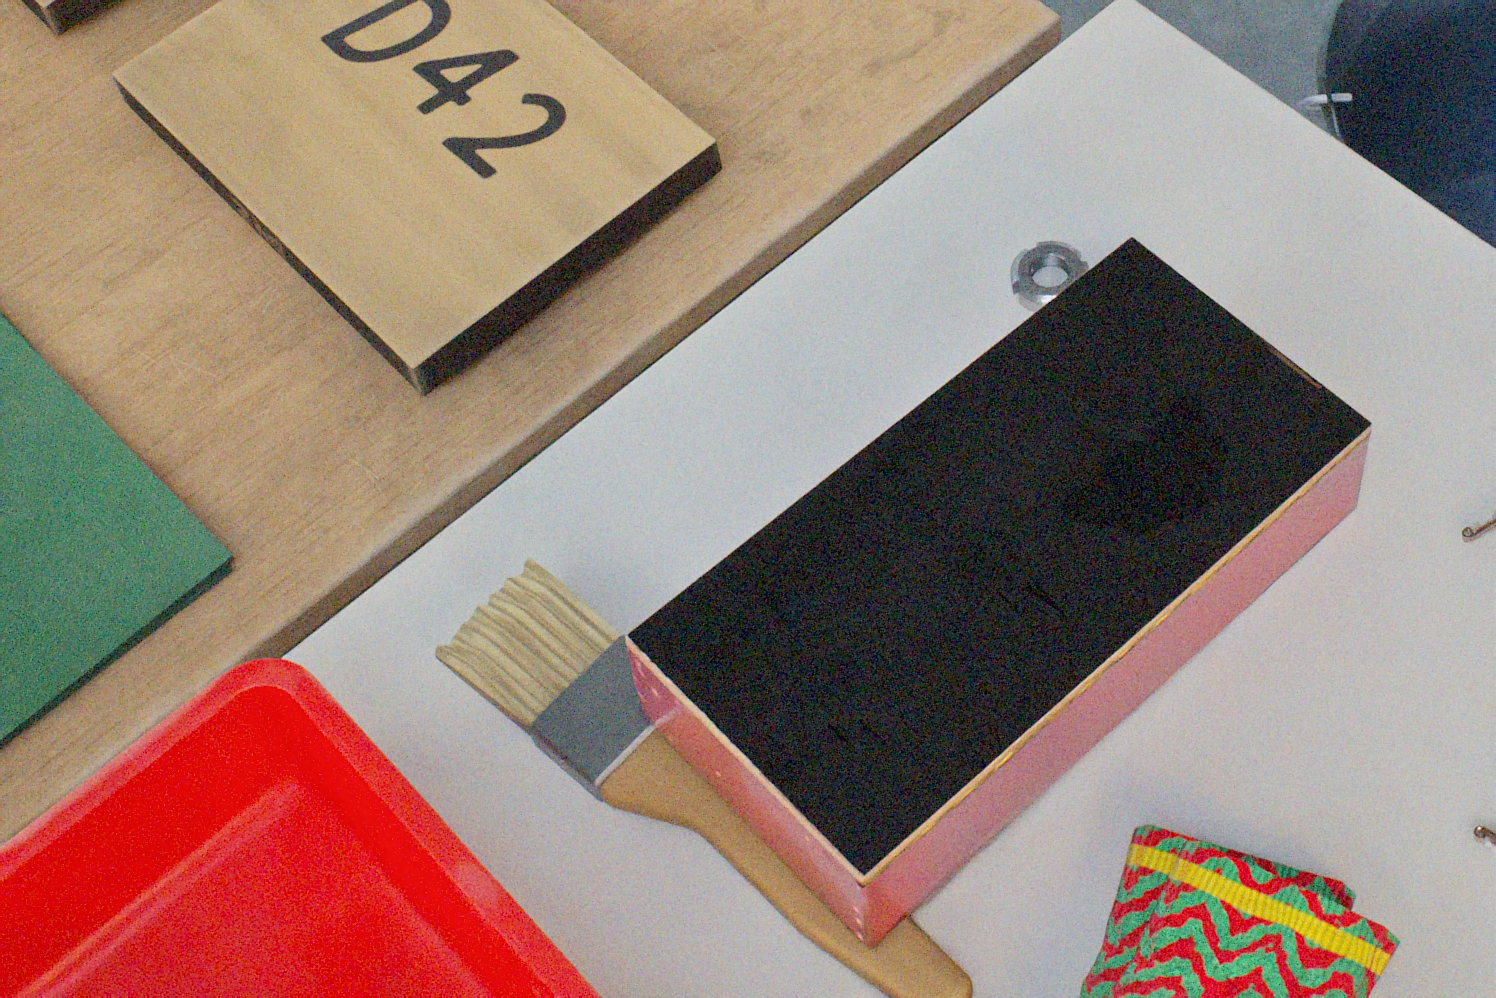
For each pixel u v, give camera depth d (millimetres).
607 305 943
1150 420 789
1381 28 1734
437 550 834
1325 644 791
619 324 937
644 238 961
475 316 914
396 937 747
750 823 747
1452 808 754
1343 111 1674
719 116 997
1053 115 934
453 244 935
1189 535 761
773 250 959
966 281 889
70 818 727
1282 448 781
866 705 726
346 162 964
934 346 872
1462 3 1773
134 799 739
